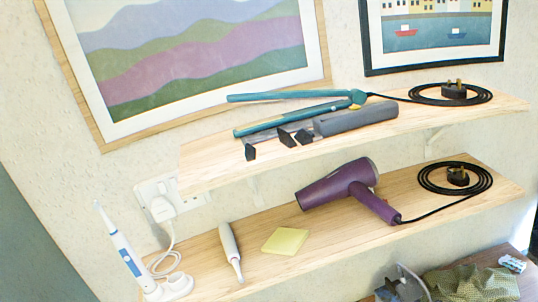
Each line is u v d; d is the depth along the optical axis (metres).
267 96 0.576
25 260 0.469
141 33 0.456
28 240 0.490
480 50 0.802
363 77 0.729
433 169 0.922
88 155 0.533
